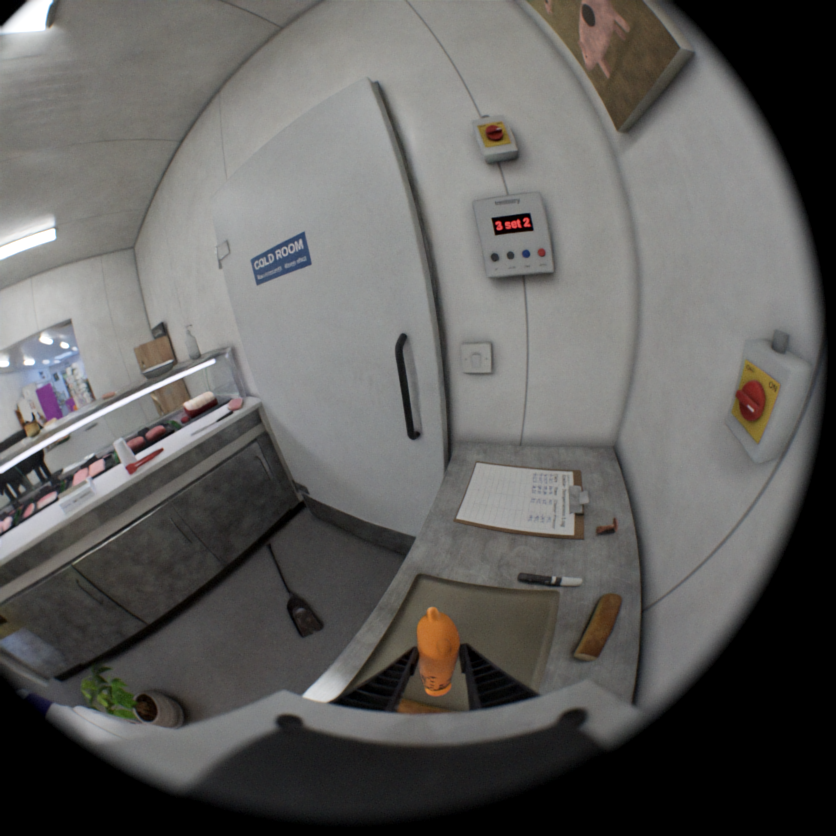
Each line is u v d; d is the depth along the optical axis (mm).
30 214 562
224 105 816
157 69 393
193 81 620
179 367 1134
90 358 2045
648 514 180
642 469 265
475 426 734
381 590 916
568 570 230
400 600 318
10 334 963
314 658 548
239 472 1208
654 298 261
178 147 1165
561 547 287
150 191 1530
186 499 929
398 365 668
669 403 207
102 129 533
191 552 869
